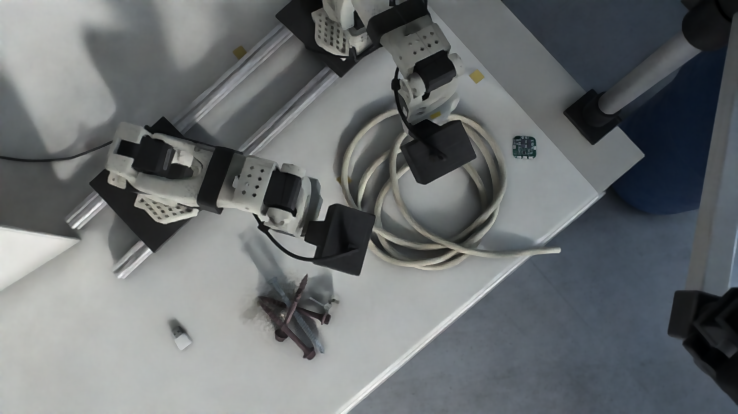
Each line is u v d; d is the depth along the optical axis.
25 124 0.752
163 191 0.466
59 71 0.757
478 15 0.794
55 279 0.719
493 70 0.778
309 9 0.764
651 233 1.437
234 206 0.465
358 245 0.502
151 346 0.703
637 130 1.262
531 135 0.757
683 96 1.038
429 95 0.515
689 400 1.358
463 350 1.380
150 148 0.473
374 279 0.719
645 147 1.221
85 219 0.725
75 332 0.706
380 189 0.742
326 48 0.744
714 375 0.330
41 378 0.695
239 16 0.791
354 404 0.708
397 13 0.496
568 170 0.748
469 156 0.520
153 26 0.778
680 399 1.358
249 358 0.700
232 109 0.764
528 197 0.740
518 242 0.729
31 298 0.714
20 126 0.752
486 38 0.787
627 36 1.544
